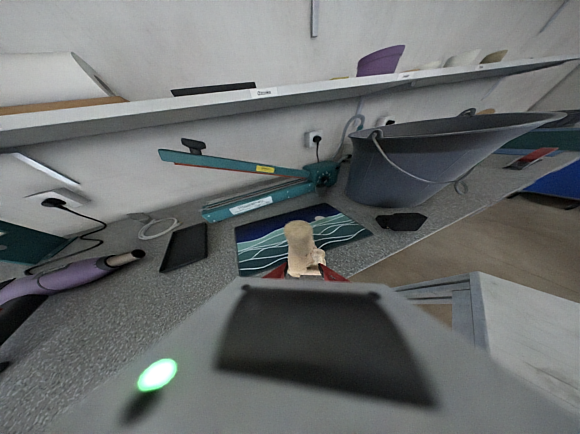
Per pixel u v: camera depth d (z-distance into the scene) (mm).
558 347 135
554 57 583
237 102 292
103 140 388
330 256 266
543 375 124
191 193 613
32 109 235
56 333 222
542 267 832
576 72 1124
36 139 298
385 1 404
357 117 592
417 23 475
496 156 533
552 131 658
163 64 334
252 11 328
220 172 593
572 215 1105
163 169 500
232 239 354
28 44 259
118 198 512
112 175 455
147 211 594
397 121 781
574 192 1087
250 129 515
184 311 221
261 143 570
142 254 327
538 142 567
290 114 531
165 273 293
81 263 273
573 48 920
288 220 383
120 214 559
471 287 196
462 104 897
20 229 402
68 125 235
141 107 237
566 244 924
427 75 409
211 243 353
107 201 506
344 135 655
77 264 271
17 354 205
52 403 157
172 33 309
